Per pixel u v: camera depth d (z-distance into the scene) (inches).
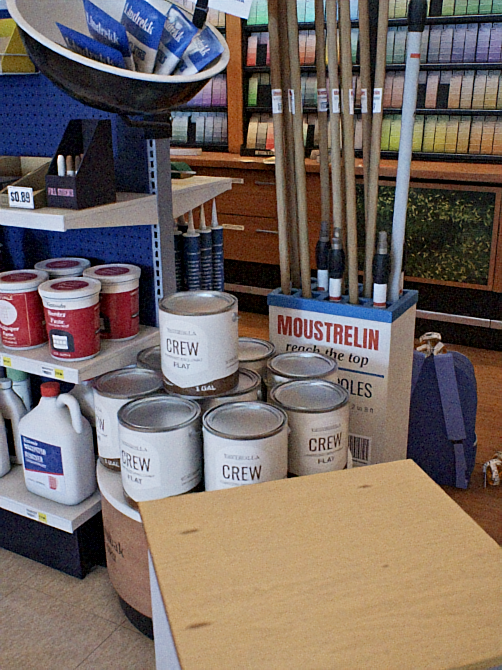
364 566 37.07
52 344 68.57
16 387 85.95
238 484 55.84
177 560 37.70
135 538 59.94
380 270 69.27
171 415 58.82
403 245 71.28
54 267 75.28
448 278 129.60
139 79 52.66
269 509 42.11
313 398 61.66
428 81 134.90
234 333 61.27
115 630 64.95
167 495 57.79
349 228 69.92
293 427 59.69
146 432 55.99
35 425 70.12
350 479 45.17
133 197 71.24
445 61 131.73
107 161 66.25
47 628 65.24
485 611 33.80
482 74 131.26
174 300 63.08
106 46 52.84
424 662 30.88
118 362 71.57
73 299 66.26
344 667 30.68
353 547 38.60
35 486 72.53
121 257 77.51
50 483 71.13
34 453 71.06
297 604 34.43
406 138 67.54
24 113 78.33
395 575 36.37
